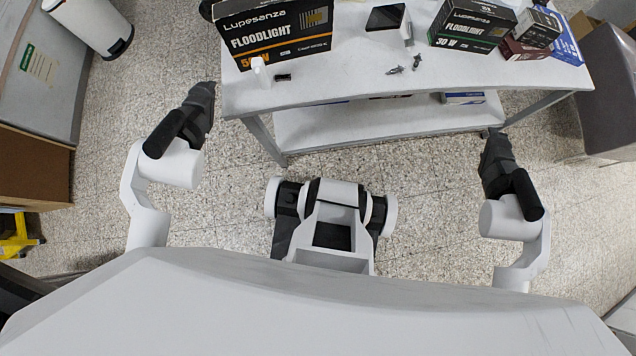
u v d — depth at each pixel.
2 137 0.720
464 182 1.263
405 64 0.545
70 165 1.328
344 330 0.054
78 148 1.343
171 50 1.416
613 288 1.111
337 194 0.631
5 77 0.676
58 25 1.025
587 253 1.171
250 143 1.312
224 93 0.543
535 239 0.317
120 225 1.265
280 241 1.076
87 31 1.104
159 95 1.370
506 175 0.380
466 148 1.288
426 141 1.297
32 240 1.126
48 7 0.764
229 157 1.305
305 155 1.298
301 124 1.073
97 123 1.363
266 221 1.257
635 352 0.601
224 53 0.559
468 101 1.035
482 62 0.546
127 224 1.265
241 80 0.547
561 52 0.514
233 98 0.541
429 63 0.545
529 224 0.314
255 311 0.055
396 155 1.289
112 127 1.353
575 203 1.224
